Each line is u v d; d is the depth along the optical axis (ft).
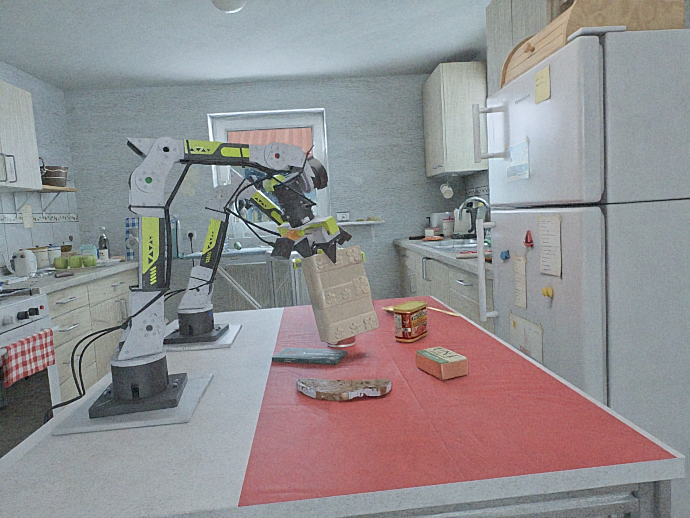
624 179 3.407
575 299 3.564
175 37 8.635
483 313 5.112
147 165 2.680
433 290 8.968
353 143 12.089
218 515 1.754
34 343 5.941
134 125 11.702
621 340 3.517
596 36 3.312
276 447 2.181
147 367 2.699
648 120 3.379
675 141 3.406
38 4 7.051
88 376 8.154
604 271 3.501
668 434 3.611
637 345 3.529
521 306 4.522
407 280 11.543
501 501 1.882
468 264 6.351
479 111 4.921
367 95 12.003
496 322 5.213
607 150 3.390
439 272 8.429
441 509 1.863
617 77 3.337
